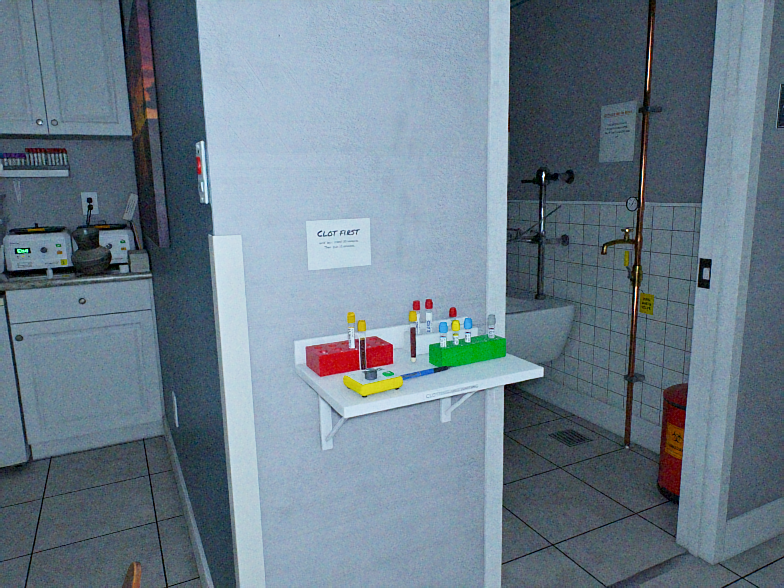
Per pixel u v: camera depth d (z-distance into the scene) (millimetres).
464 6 1224
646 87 2544
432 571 1425
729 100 1735
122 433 3014
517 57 3408
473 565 1483
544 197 3204
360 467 1286
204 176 1071
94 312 2779
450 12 1212
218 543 1488
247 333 1121
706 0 2340
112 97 2942
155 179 1785
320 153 1133
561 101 3122
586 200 3032
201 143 1060
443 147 1254
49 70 2799
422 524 1389
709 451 1925
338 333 1211
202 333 1356
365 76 1150
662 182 2609
